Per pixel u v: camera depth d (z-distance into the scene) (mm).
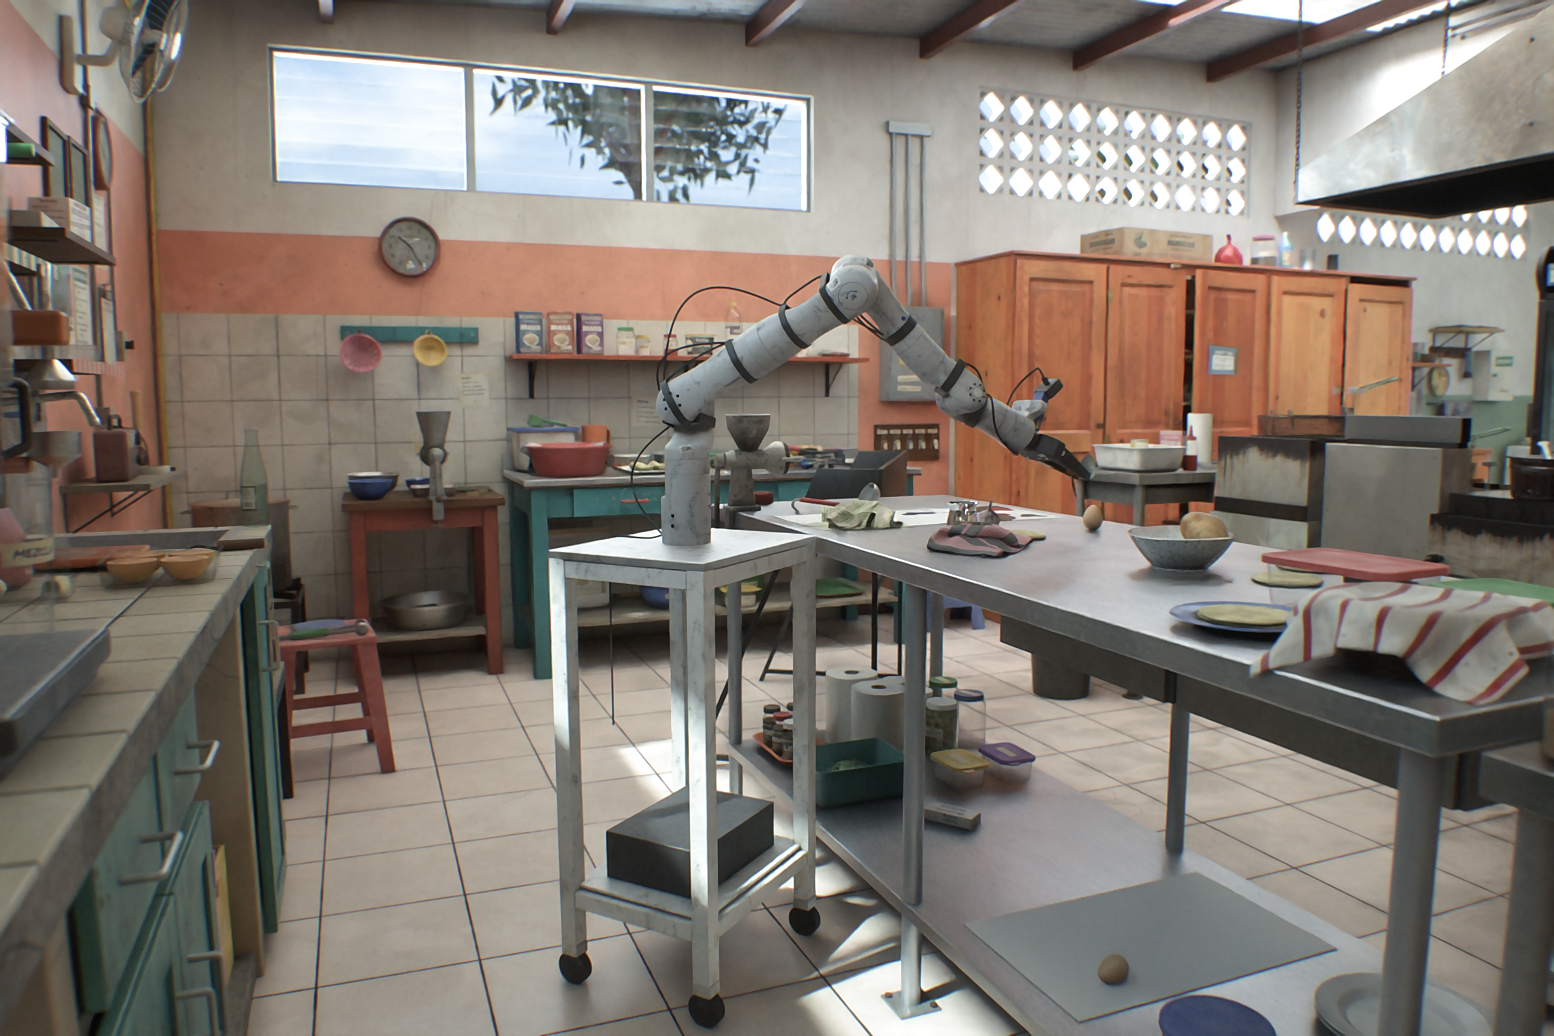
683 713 2470
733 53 5348
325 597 4891
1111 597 1585
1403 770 1044
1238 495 4101
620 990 2156
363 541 4413
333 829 2966
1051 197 6158
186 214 4528
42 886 676
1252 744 3666
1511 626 1081
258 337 4682
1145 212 6366
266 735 2325
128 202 4078
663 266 5324
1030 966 1822
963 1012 2071
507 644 5220
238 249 4618
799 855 2320
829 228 5630
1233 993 1728
